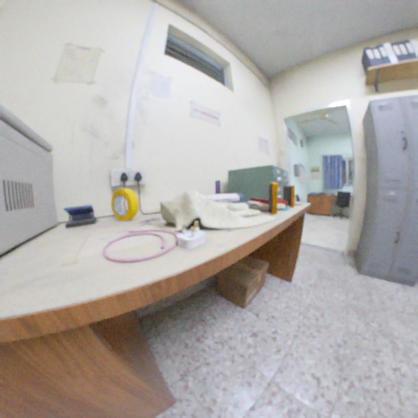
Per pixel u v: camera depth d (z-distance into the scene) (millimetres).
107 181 520
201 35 658
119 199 432
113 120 479
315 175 3835
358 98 715
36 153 183
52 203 285
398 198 484
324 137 3270
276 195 448
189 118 766
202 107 817
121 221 404
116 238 226
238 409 179
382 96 494
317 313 570
